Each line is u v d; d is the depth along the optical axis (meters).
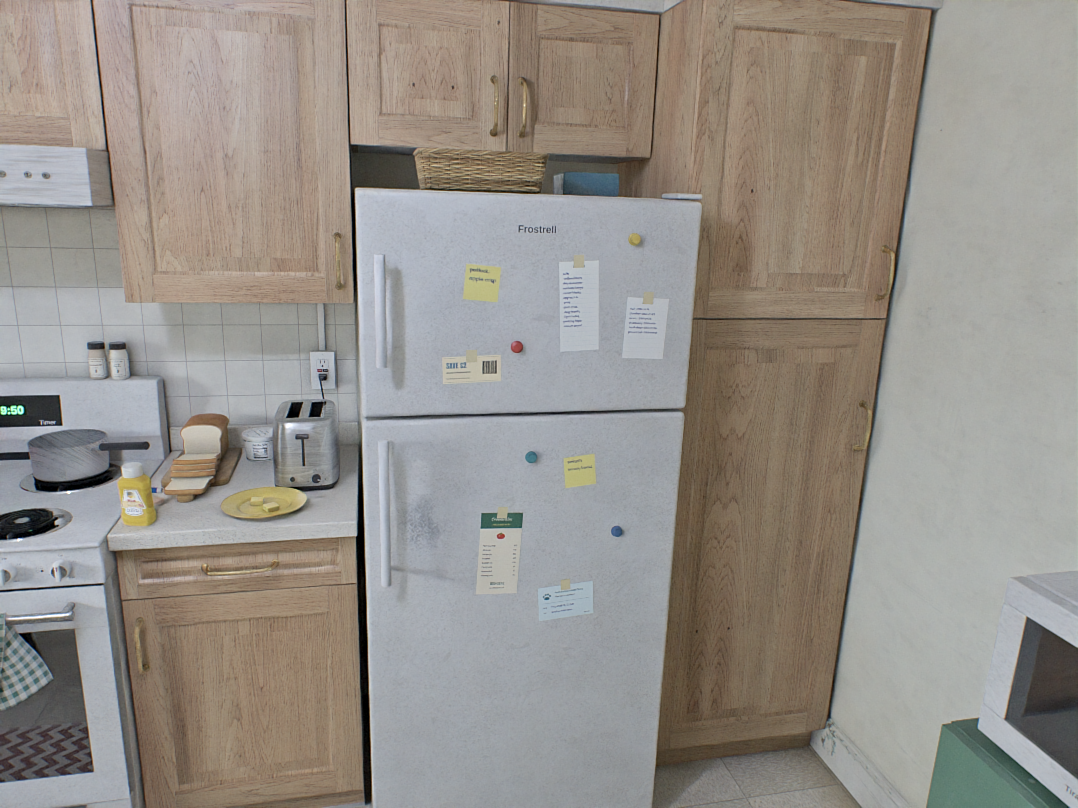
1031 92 1.615
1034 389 1.627
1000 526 1.724
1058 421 1.572
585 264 1.681
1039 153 1.600
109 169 1.823
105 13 1.732
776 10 1.781
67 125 1.772
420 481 1.728
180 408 2.291
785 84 1.832
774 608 2.221
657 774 2.322
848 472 2.154
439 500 1.750
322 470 2.009
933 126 1.895
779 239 1.930
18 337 2.148
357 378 2.386
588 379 1.752
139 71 1.782
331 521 1.833
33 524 1.729
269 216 1.916
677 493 1.881
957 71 1.814
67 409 2.139
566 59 1.972
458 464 1.737
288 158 1.891
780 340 2.002
